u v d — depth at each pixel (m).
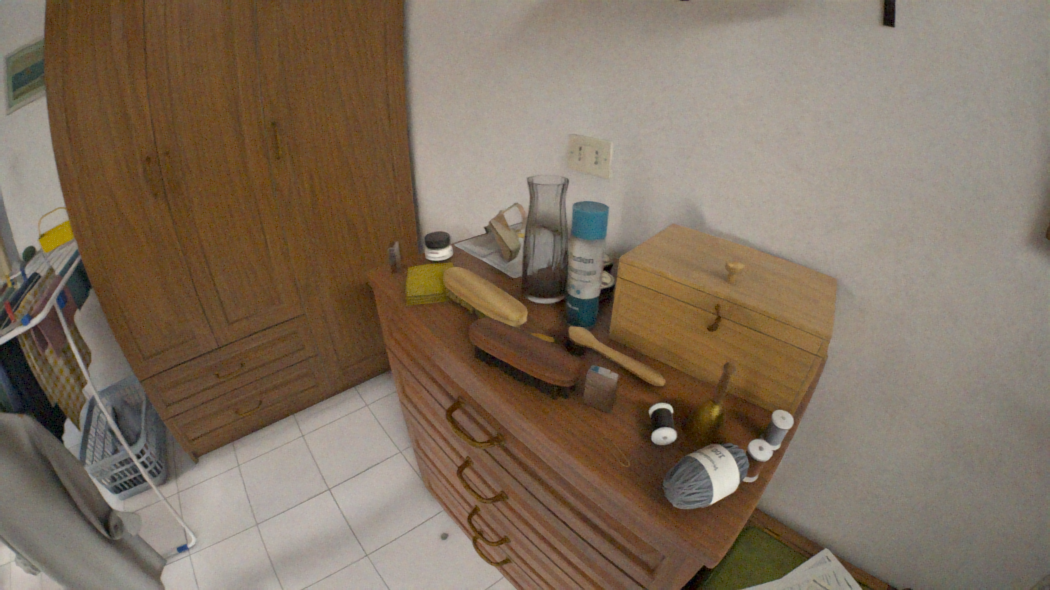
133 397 1.193
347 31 1.025
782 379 0.430
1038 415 0.249
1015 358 0.290
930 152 0.347
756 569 0.580
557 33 0.754
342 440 1.382
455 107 1.111
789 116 0.496
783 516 0.705
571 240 0.559
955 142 0.311
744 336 0.448
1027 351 0.271
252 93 0.913
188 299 0.987
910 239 0.409
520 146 0.966
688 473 0.331
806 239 0.543
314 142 1.119
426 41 1.108
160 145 0.770
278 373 1.314
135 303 0.851
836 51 0.399
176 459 1.141
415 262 0.808
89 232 0.675
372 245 1.419
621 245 0.840
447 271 0.658
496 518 0.743
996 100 0.236
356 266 1.404
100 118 0.595
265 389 1.298
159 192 0.817
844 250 0.498
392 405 1.566
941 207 0.358
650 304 0.526
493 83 0.956
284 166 1.080
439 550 1.039
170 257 0.905
